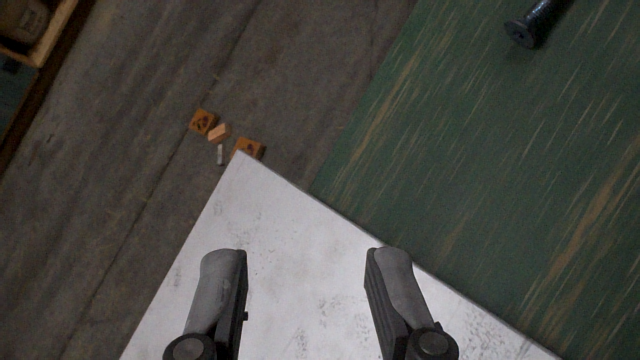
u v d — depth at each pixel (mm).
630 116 249
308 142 1141
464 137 303
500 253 268
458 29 330
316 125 1142
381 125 345
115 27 2035
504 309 258
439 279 277
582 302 237
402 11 1088
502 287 262
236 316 116
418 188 311
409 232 306
